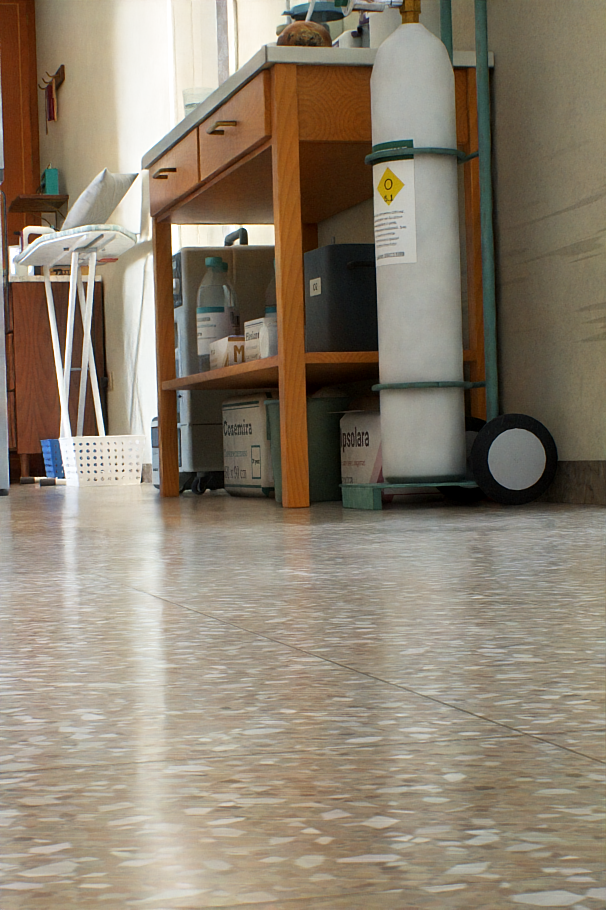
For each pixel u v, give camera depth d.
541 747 0.620
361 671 0.847
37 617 1.186
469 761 0.597
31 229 7.466
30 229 7.465
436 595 1.266
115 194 6.781
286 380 3.295
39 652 0.972
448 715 0.700
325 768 0.592
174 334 4.445
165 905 0.419
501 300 3.395
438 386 3.082
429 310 3.094
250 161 3.535
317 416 3.659
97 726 0.699
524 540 1.954
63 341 7.721
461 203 3.583
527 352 3.281
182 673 0.859
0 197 9.582
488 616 1.100
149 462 6.881
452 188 3.123
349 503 3.179
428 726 0.674
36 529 2.657
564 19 3.083
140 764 0.610
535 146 3.218
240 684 0.812
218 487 4.947
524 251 3.281
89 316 6.973
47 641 1.029
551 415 3.185
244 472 4.236
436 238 3.098
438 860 0.456
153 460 5.146
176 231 6.203
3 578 1.585
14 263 7.715
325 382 4.244
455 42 3.589
